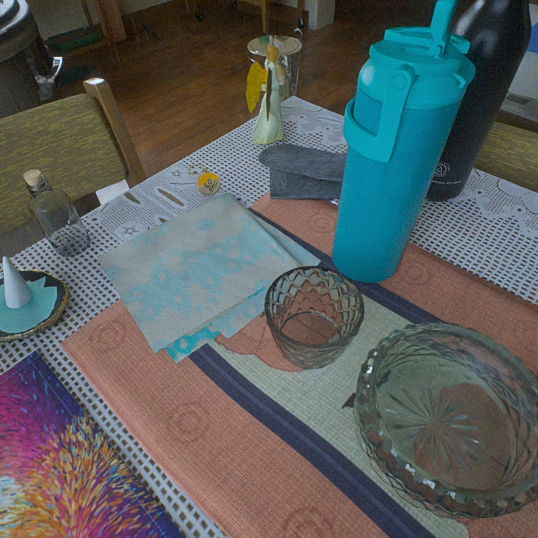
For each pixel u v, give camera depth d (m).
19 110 1.049
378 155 0.280
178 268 0.412
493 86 0.364
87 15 2.419
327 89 2.272
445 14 0.232
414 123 0.261
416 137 0.269
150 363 0.346
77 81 2.406
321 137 0.583
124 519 0.270
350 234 0.359
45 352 0.357
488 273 0.408
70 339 0.364
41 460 0.296
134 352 0.353
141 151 1.890
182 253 0.427
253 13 3.160
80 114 0.657
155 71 2.478
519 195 0.488
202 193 0.503
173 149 1.895
